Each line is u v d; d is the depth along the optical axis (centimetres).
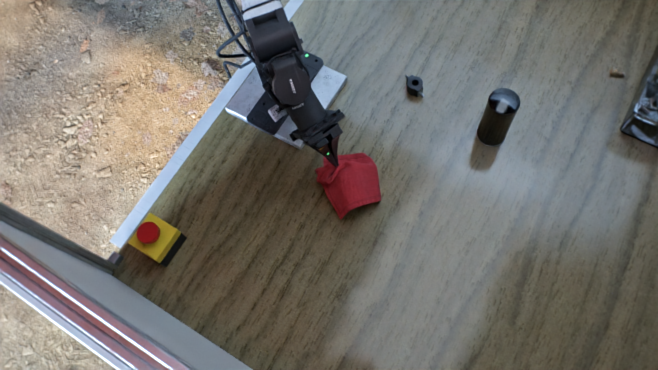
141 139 200.9
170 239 97.9
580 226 97.6
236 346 94.9
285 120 109.3
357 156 106.5
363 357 92.4
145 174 195.2
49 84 214.9
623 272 93.8
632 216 97.4
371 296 96.2
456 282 95.8
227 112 113.3
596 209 98.5
